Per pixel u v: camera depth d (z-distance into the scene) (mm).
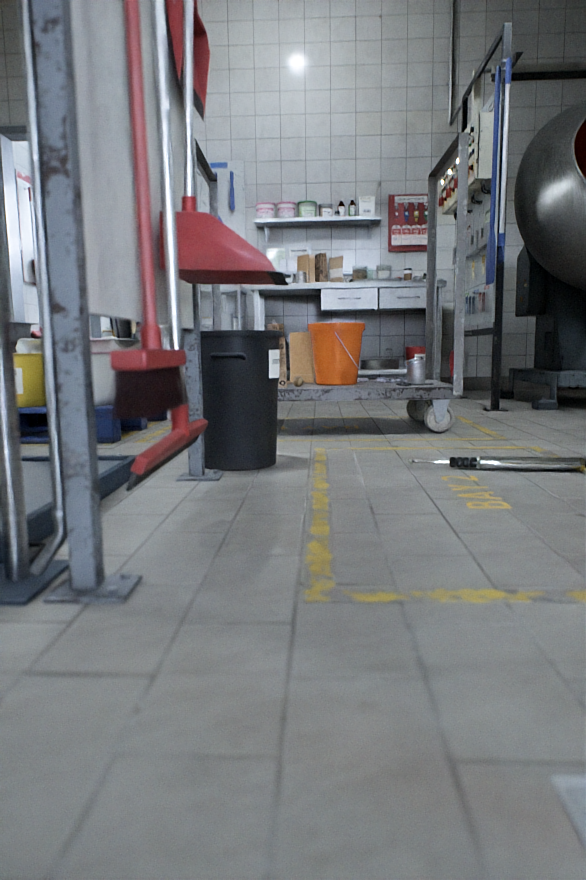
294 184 5101
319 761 559
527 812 495
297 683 690
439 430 2684
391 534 1238
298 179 5095
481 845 464
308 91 4996
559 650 757
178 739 594
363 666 726
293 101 5012
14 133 5147
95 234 982
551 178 3382
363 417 3344
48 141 857
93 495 937
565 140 3404
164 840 472
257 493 1610
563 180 3341
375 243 5139
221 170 5096
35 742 593
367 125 5013
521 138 4975
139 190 995
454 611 873
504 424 2962
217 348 1848
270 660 743
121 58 1118
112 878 438
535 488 1621
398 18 4891
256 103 5027
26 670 731
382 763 556
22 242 5684
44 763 562
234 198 5053
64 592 941
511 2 4840
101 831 482
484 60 3702
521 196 3549
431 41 4904
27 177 5790
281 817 493
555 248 3441
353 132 5025
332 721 619
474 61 4911
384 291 4686
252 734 600
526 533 1232
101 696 670
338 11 4904
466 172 2481
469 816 493
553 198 3366
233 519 1371
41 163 876
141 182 993
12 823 491
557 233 3384
